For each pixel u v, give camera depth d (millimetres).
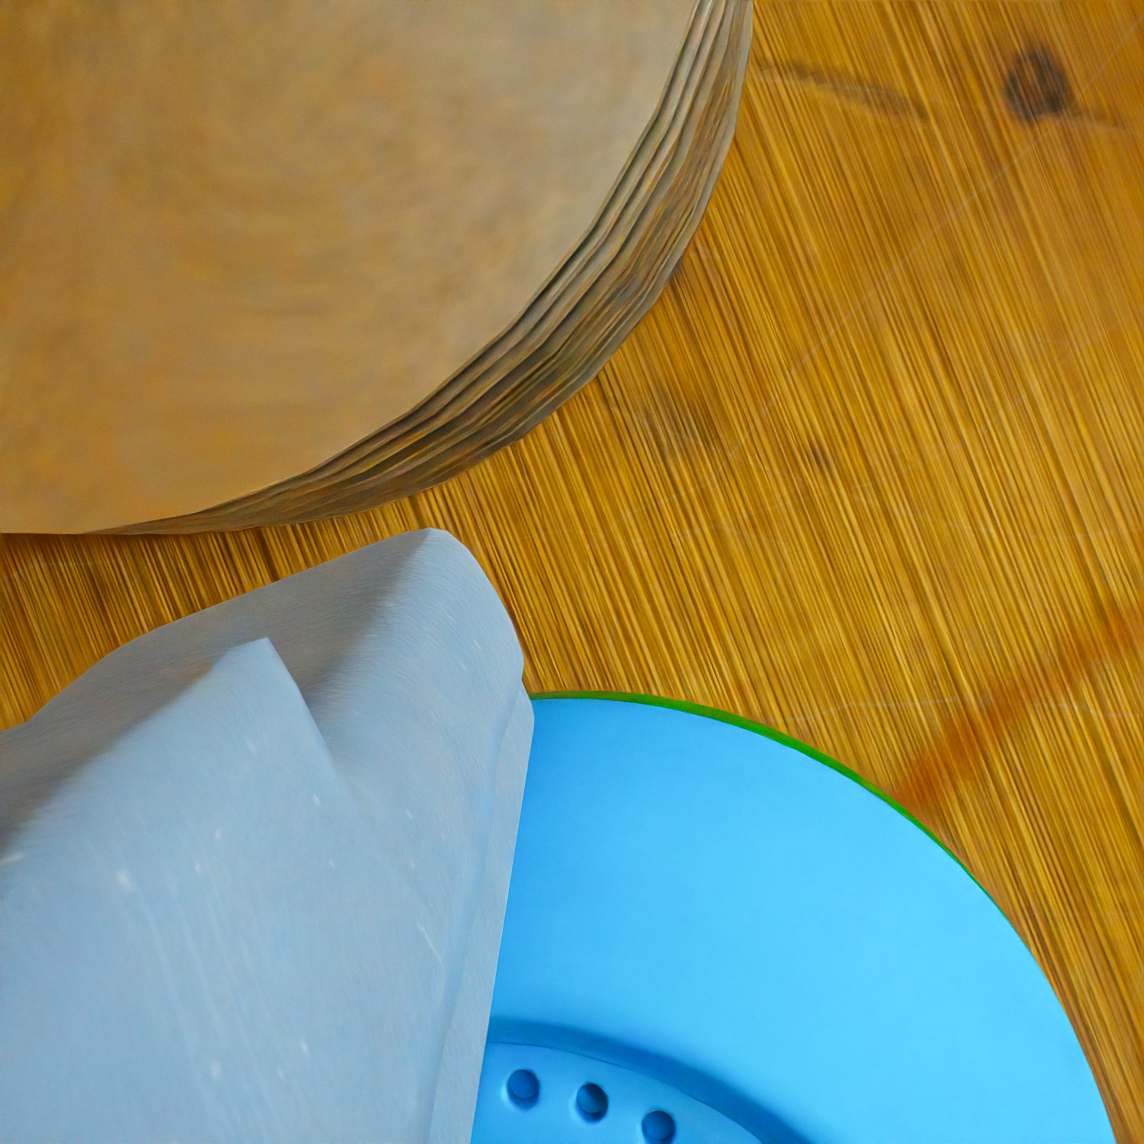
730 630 126
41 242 94
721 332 125
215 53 91
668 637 127
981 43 120
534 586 128
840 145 122
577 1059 66
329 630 61
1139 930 122
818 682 125
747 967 68
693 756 83
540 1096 66
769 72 123
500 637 70
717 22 92
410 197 90
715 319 125
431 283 90
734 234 124
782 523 125
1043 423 121
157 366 93
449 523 129
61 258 94
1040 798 123
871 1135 64
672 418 126
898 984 71
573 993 65
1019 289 121
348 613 63
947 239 121
